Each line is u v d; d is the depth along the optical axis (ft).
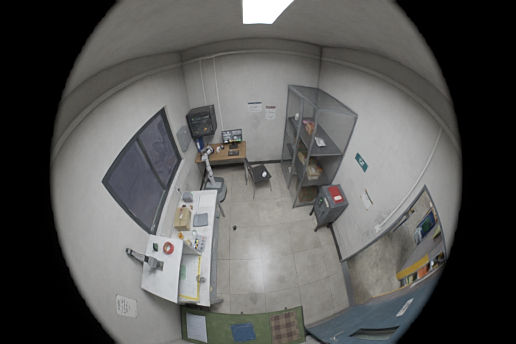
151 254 3.028
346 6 0.685
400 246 5.121
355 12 0.708
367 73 3.262
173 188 6.020
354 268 5.580
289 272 6.240
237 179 11.141
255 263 6.721
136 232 2.988
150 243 3.287
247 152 11.369
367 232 4.274
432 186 1.025
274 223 8.440
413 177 1.951
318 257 6.624
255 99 8.465
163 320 2.331
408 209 2.098
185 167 7.723
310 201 9.439
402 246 5.013
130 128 2.983
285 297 5.257
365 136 4.426
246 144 10.837
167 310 2.931
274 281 5.952
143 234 3.340
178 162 7.241
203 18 1.836
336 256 6.442
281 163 12.043
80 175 0.882
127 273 1.909
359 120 4.648
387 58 1.821
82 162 0.959
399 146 2.555
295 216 8.699
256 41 5.843
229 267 6.537
